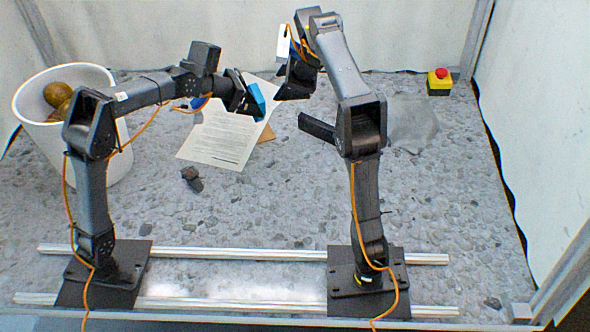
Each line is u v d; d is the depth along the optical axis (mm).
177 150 1469
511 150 1310
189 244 1238
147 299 1115
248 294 1139
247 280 1164
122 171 1379
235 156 1442
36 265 1208
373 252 1027
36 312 1141
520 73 1270
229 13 1571
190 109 1214
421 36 1597
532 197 1165
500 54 1395
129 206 1328
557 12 1076
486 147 1442
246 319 1111
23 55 1588
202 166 1422
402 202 1311
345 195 1333
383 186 1351
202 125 1535
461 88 1632
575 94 983
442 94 1599
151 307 1116
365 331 1593
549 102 1096
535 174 1153
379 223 1005
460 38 1594
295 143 1476
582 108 944
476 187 1339
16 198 1358
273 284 1155
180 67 1102
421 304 1110
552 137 1081
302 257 1182
